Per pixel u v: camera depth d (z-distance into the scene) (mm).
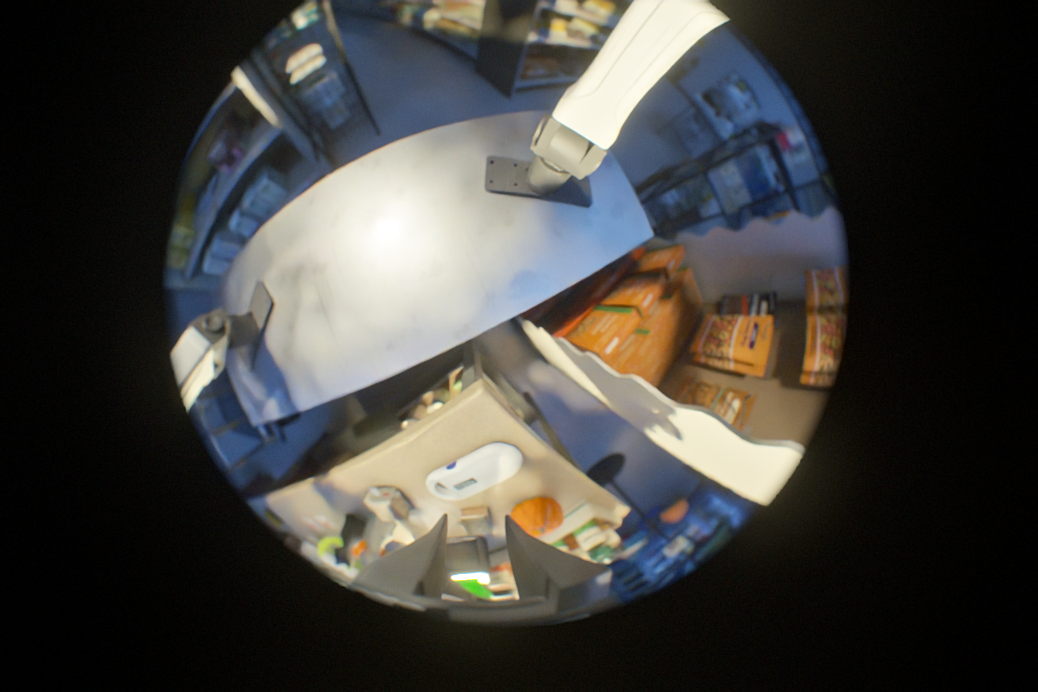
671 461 1205
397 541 115
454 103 999
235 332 110
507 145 289
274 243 190
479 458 157
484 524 141
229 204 402
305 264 206
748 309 248
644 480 1103
